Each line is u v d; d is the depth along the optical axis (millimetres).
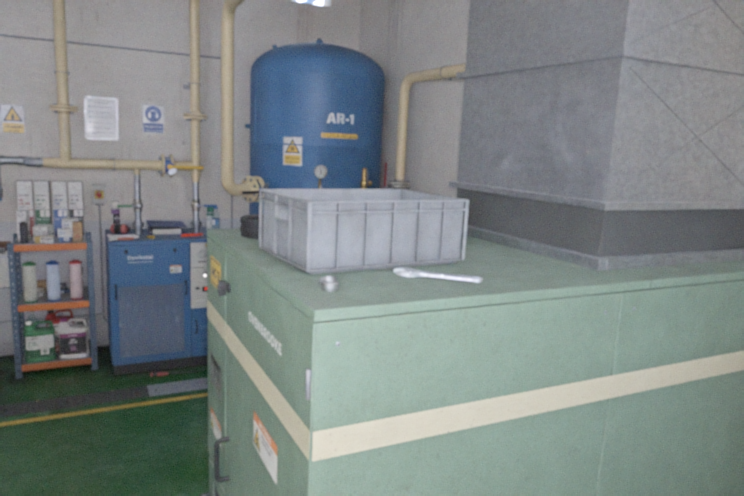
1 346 4658
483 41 1995
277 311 1268
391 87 4997
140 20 4676
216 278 1830
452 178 4236
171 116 4909
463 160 2125
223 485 1863
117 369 4403
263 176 4567
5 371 4378
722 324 1635
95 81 4613
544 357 1348
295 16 5217
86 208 4749
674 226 1703
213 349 1921
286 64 4316
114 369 4417
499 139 1940
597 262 1553
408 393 1194
